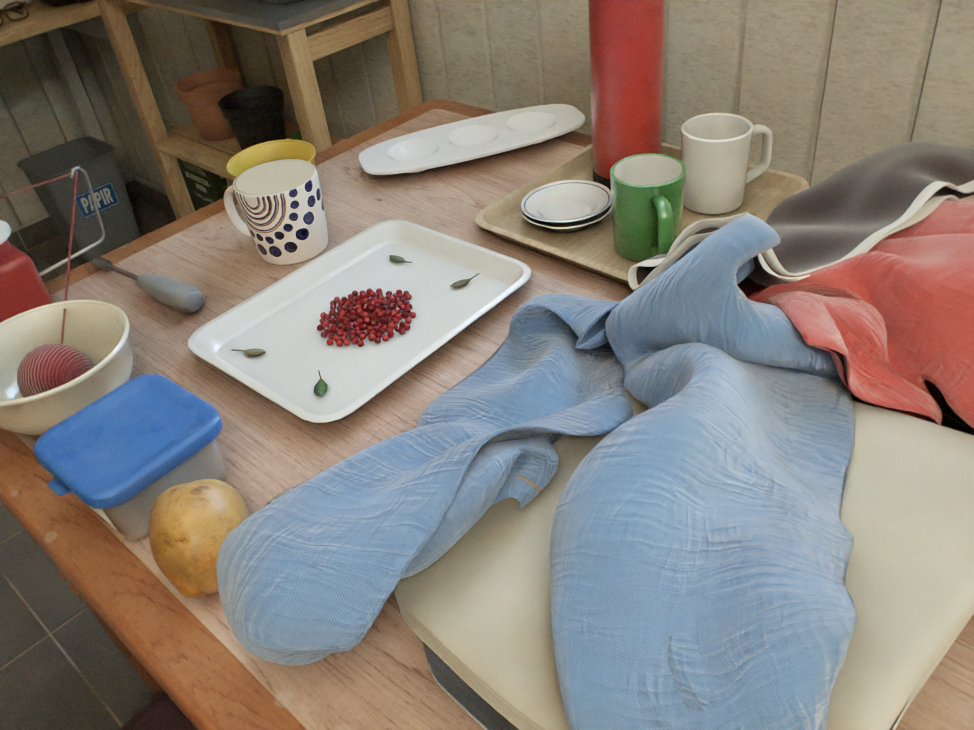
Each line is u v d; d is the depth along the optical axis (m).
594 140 1.039
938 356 0.613
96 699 1.384
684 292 0.620
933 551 0.501
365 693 0.550
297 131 1.807
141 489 0.642
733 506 0.472
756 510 0.471
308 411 0.780
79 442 0.681
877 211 0.743
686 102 1.221
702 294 0.609
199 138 1.933
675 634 0.414
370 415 0.770
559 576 0.455
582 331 0.743
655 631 0.416
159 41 2.238
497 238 1.001
